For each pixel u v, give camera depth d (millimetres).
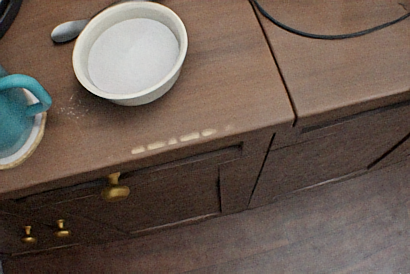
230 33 357
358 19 356
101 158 323
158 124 330
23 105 307
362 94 326
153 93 292
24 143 324
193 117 330
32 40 376
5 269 1113
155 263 1101
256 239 1105
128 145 325
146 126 330
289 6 365
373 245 1062
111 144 327
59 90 350
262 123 324
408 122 568
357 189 1129
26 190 331
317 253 1074
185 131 326
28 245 863
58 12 386
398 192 1111
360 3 363
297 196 1139
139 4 310
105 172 337
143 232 978
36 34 378
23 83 260
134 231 969
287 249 1087
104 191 406
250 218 1128
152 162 342
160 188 550
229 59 347
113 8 310
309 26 355
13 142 308
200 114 330
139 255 1112
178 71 302
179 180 532
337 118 465
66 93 348
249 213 1133
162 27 318
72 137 332
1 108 270
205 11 368
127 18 323
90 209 612
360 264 1046
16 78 256
